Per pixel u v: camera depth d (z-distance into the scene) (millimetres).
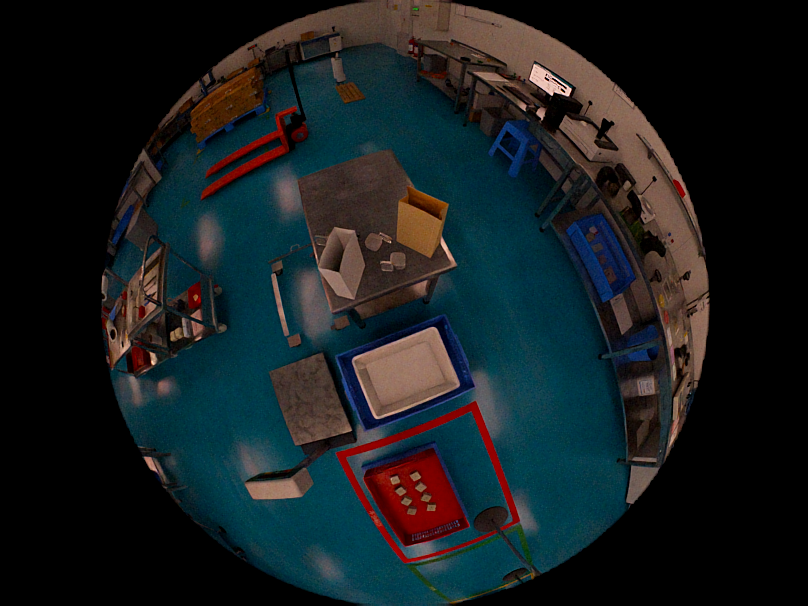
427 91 2473
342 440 1376
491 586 888
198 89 2091
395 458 1352
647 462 829
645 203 991
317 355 1488
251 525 1121
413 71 2718
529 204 1939
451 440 1440
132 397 1298
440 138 2147
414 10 1574
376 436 1444
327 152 2081
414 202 936
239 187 1990
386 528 1234
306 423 1368
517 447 1414
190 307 1403
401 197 1178
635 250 953
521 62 1379
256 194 1950
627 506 989
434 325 1515
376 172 1226
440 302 1685
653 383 1110
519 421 1467
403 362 1416
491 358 1587
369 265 1077
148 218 1649
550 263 1785
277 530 1148
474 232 1837
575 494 1243
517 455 1396
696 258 660
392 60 2919
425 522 1197
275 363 1553
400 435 1448
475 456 1405
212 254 1781
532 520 1206
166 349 1258
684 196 580
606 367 1553
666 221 940
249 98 2070
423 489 1243
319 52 2993
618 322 1472
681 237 807
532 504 1261
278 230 1832
